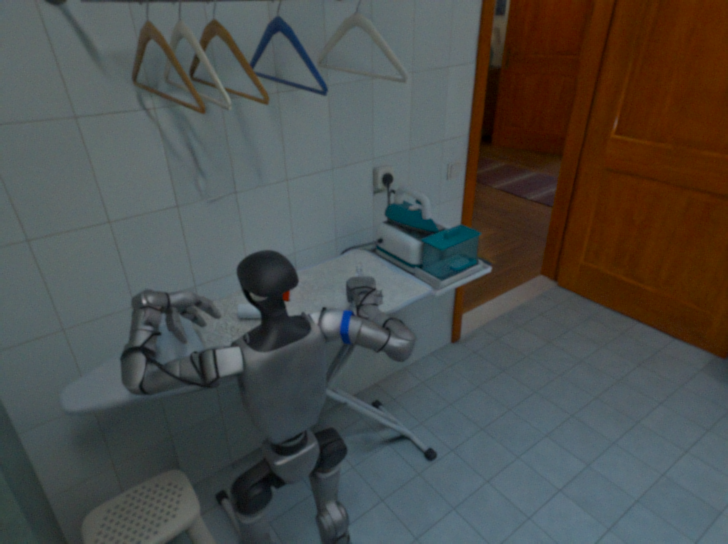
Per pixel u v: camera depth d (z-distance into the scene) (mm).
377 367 2625
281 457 1315
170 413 1945
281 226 1919
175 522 1777
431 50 2037
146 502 1846
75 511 1867
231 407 2119
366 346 1244
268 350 1118
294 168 1856
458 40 2103
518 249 3961
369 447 2304
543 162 5793
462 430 2384
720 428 2406
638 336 2993
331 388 1908
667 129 2660
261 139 1733
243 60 1181
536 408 2502
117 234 1569
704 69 2470
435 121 2199
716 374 2717
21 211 1402
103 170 1478
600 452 2279
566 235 3354
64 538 1857
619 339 2969
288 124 1774
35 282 1489
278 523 2001
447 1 1994
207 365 1104
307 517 2019
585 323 3106
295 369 1167
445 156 2323
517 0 5612
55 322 1564
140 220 1593
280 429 1232
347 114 1907
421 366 2776
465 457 2253
